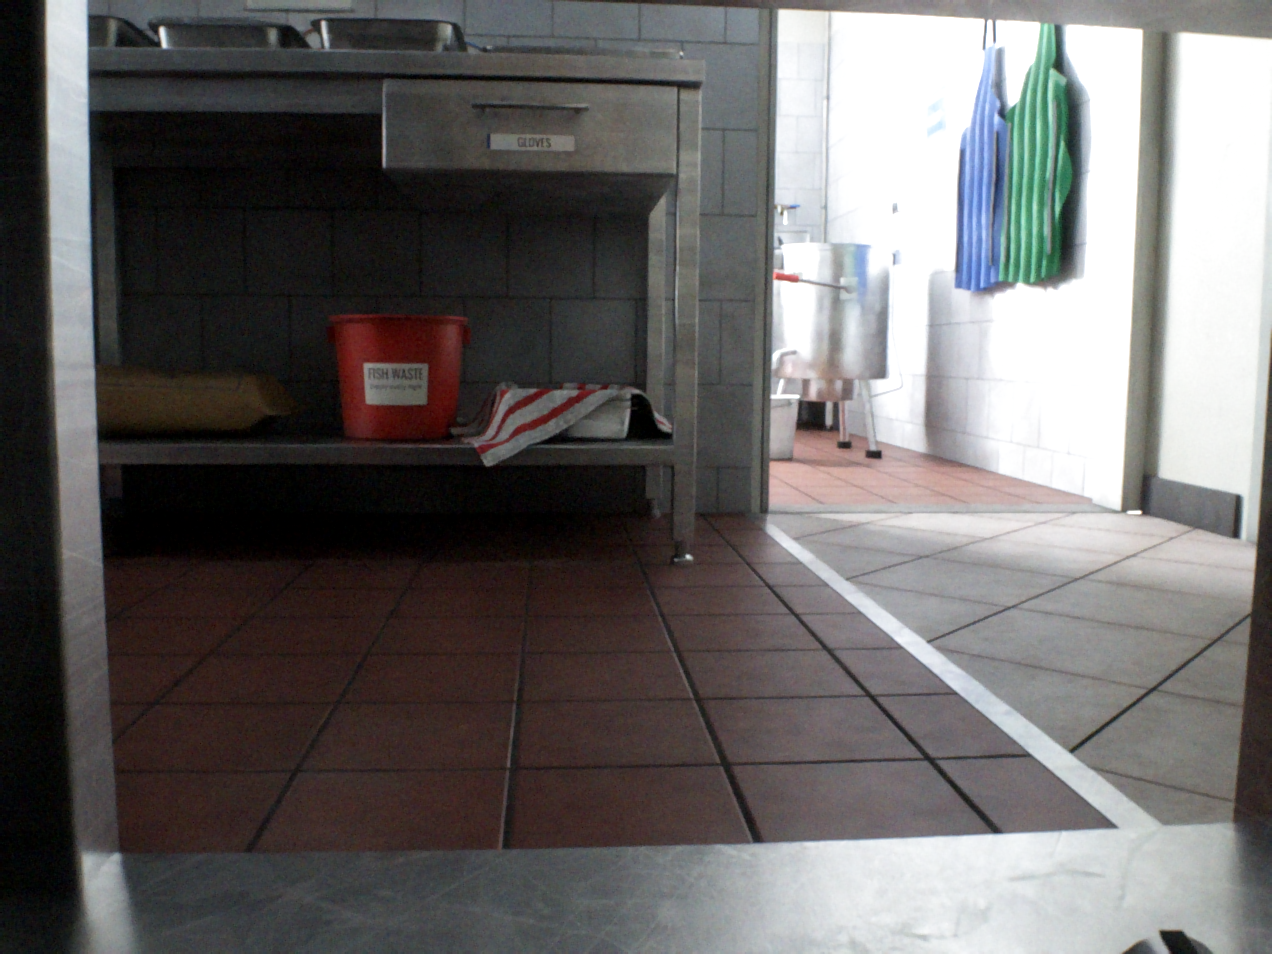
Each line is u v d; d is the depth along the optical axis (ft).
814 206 20.226
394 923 1.286
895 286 15.820
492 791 3.166
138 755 3.381
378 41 6.211
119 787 3.126
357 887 1.372
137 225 8.216
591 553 6.994
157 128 7.523
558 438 6.824
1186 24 1.433
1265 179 7.454
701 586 6.033
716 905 1.342
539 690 4.133
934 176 14.166
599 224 8.504
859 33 17.589
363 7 8.181
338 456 6.382
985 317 12.509
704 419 8.737
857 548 7.282
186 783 3.171
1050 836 1.539
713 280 8.624
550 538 7.542
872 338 13.706
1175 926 1.283
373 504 8.594
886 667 4.485
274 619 5.158
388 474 8.578
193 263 8.281
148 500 8.445
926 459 13.713
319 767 3.323
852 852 1.490
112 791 1.443
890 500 9.739
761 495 8.851
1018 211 11.222
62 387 1.297
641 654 4.650
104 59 5.924
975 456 12.825
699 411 8.727
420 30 6.214
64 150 1.291
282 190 8.279
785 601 5.684
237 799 3.067
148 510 8.453
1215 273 8.067
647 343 8.407
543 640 4.857
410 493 8.608
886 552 7.143
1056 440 10.725
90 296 1.376
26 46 1.227
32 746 1.315
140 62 5.943
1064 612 5.478
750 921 1.303
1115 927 1.284
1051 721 3.818
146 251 8.243
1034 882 1.401
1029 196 10.953
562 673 4.358
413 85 6.121
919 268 14.776
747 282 8.648
